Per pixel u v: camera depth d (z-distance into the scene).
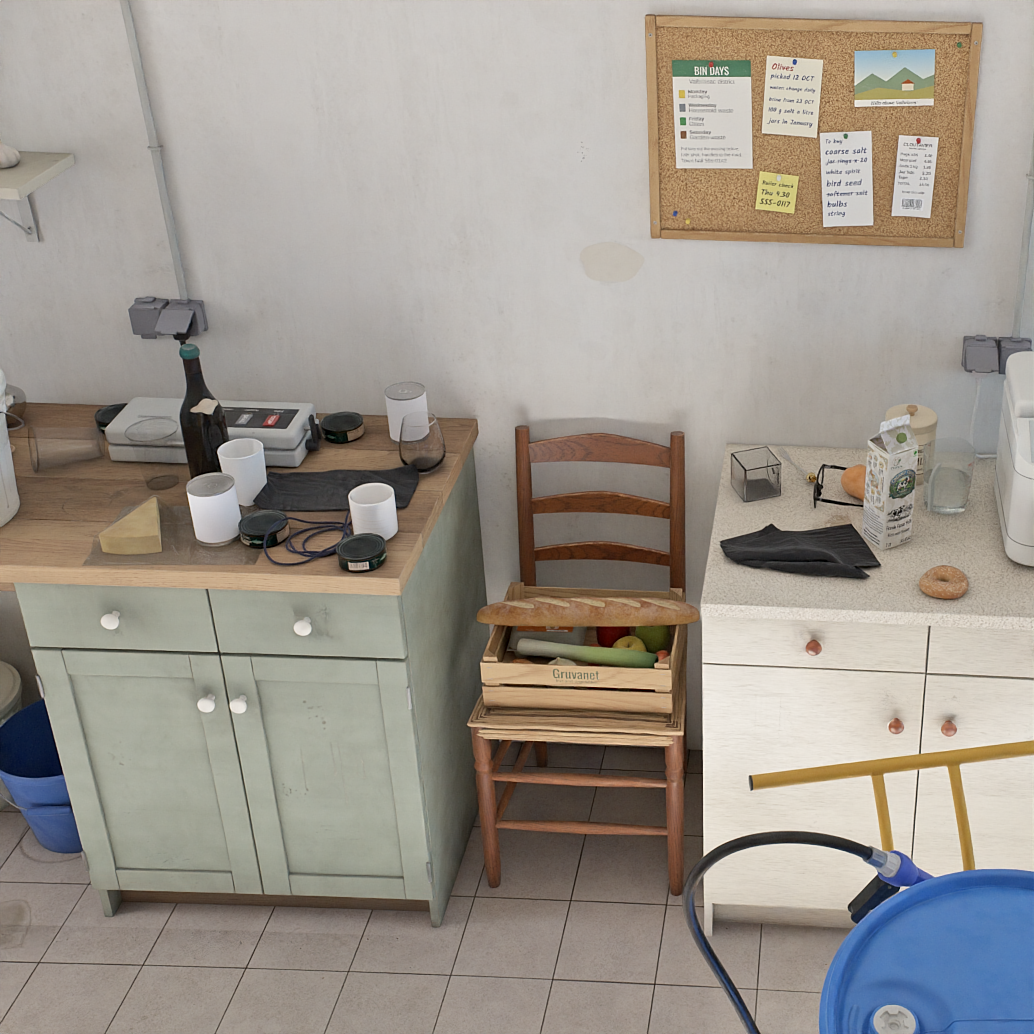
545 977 2.948
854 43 2.725
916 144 2.805
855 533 2.822
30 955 3.000
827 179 2.846
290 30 2.781
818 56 2.739
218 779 2.871
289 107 2.850
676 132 2.819
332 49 2.793
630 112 2.818
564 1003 2.894
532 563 3.208
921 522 2.867
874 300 2.973
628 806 3.373
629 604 3.023
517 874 3.187
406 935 3.040
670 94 2.787
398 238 2.965
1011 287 2.945
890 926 1.917
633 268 2.967
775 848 2.897
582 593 3.151
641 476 3.196
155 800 2.914
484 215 2.932
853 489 2.910
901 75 2.746
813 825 2.865
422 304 3.030
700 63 2.756
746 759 2.797
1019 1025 1.771
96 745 2.855
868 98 2.769
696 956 2.997
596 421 3.138
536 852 3.245
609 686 2.928
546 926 3.062
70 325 3.096
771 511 2.895
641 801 3.388
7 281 3.056
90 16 2.791
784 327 3.012
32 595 2.686
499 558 3.316
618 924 3.068
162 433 2.910
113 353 3.122
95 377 3.151
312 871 2.984
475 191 2.909
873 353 3.029
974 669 2.670
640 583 3.328
